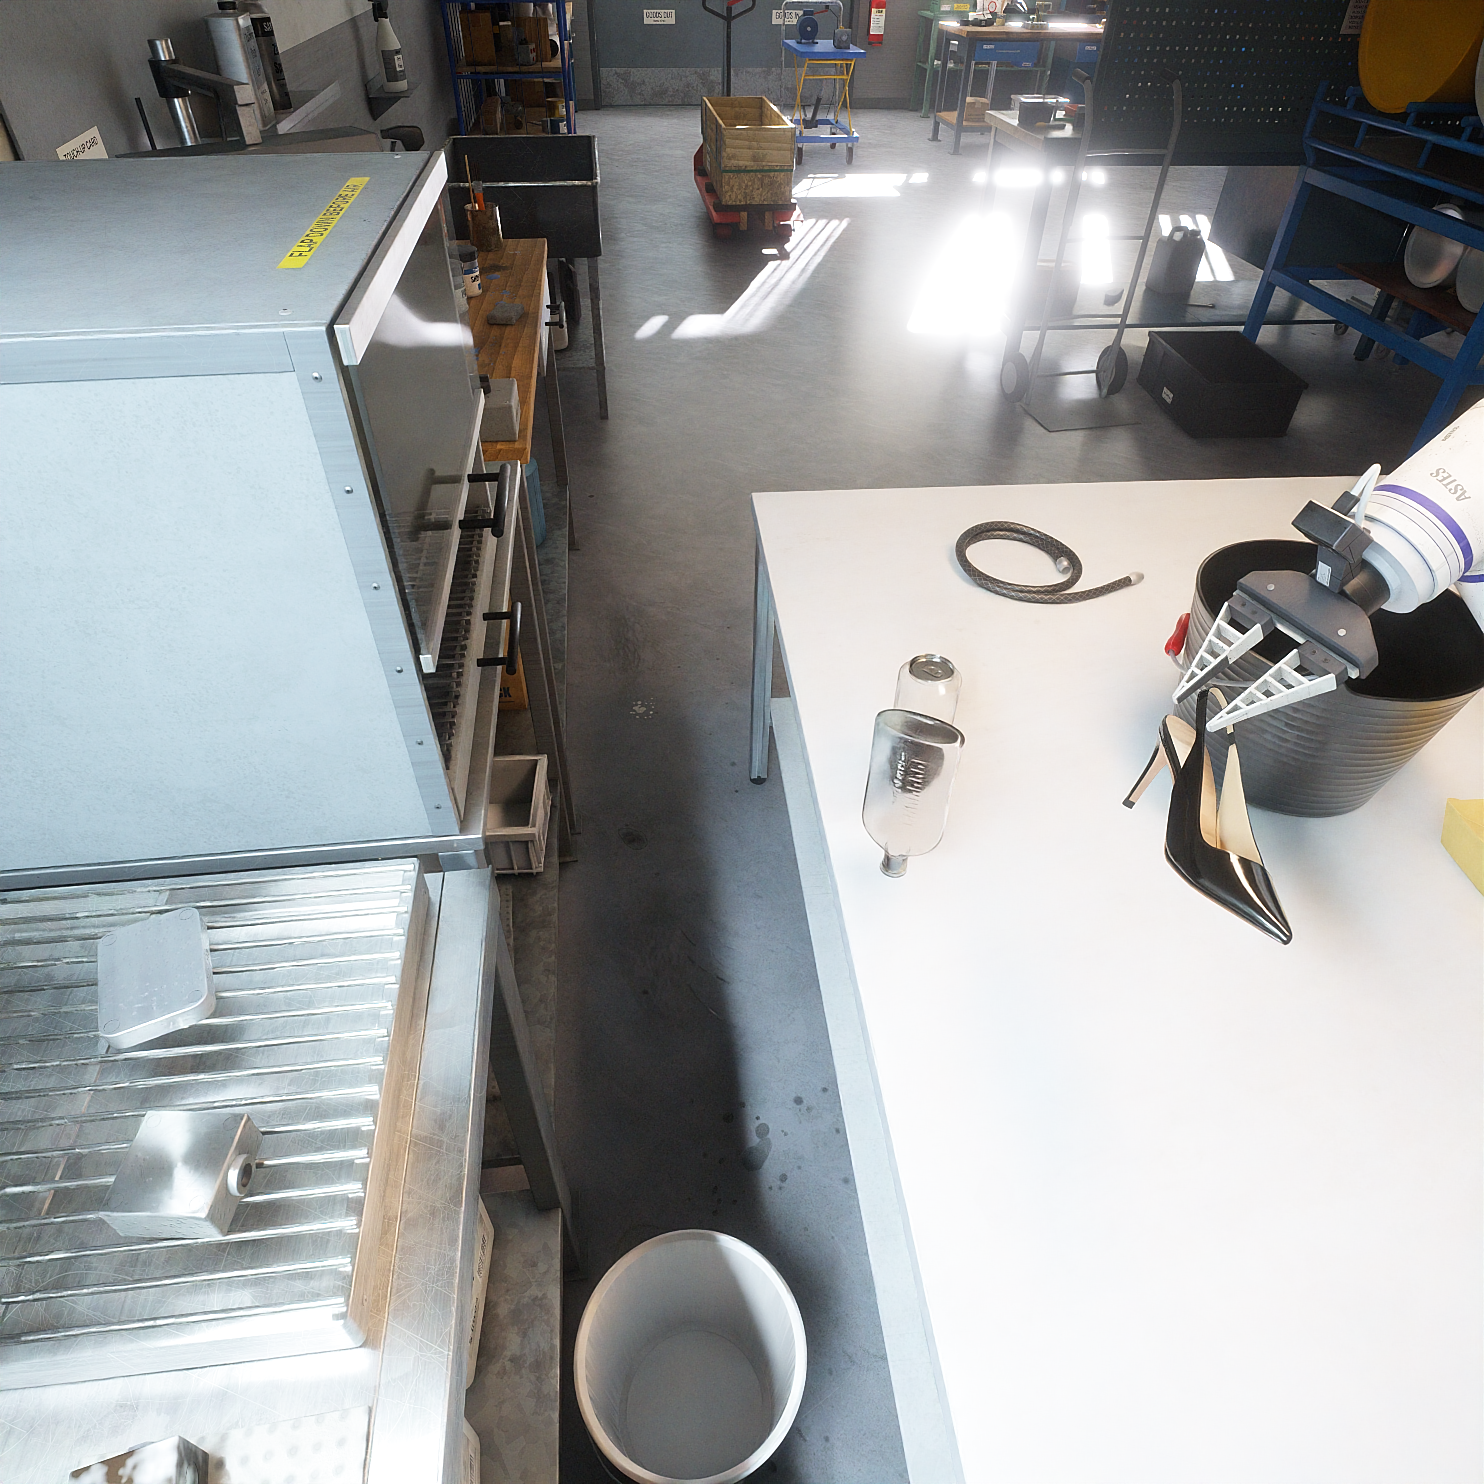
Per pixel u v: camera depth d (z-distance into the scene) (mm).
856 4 9105
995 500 1763
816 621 1459
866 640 1423
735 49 9330
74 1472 481
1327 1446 679
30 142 1185
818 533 1662
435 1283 597
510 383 1544
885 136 8528
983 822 1145
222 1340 534
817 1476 1243
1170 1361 720
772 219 5842
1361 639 744
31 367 569
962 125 7808
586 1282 1417
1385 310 4245
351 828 862
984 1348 726
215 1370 558
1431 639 1154
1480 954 1007
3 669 707
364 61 3051
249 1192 633
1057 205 6622
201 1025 679
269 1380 555
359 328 606
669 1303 1322
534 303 2044
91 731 755
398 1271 601
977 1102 877
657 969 1837
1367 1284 761
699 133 8511
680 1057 1697
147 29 1524
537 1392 1108
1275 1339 731
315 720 776
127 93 1445
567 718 2393
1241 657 1050
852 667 1373
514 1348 1142
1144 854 1109
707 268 5340
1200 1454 676
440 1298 590
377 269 669
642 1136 1588
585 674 2529
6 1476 517
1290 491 1811
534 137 3802
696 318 4693
